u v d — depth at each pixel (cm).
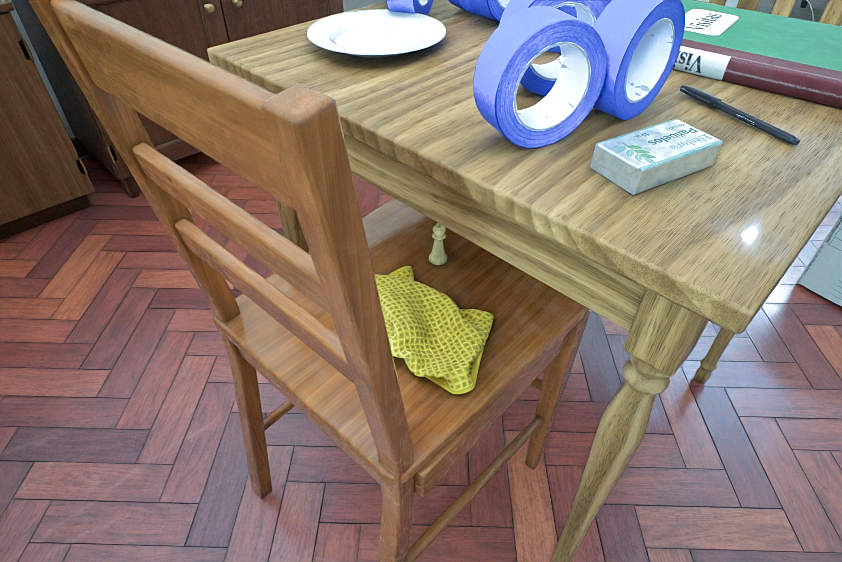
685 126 50.0
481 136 53.8
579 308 75.8
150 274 149.2
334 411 62.8
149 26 153.4
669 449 109.7
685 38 68.0
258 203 175.8
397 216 92.4
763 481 104.6
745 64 62.2
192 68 32.0
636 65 57.8
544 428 95.9
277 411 95.1
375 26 77.9
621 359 127.3
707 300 37.1
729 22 73.1
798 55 63.6
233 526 97.6
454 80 64.5
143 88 39.4
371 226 90.2
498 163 49.8
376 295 37.4
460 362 65.5
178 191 50.2
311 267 39.4
